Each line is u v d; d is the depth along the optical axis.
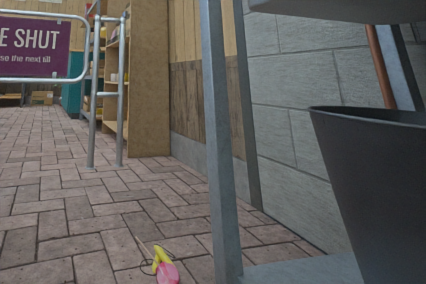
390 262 0.369
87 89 3.763
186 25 1.949
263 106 1.199
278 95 1.129
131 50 2.079
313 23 1.012
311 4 0.506
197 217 1.097
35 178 1.473
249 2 0.544
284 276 0.462
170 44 2.171
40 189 1.338
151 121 1.984
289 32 1.108
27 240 0.931
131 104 1.973
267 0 0.498
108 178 1.489
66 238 0.941
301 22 1.060
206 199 1.256
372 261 0.392
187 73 1.865
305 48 1.033
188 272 0.799
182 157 1.814
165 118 2.020
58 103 5.704
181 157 1.826
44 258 0.843
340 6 0.515
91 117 1.714
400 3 0.489
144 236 0.957
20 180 1.444
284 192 1.065
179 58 1.999
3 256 0.856
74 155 1.918
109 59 2.892
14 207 1.154
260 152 1.191
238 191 1.296
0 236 0.954
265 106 1.188
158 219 1.070
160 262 0.834
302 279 0.459
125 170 1.624
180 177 1.525
